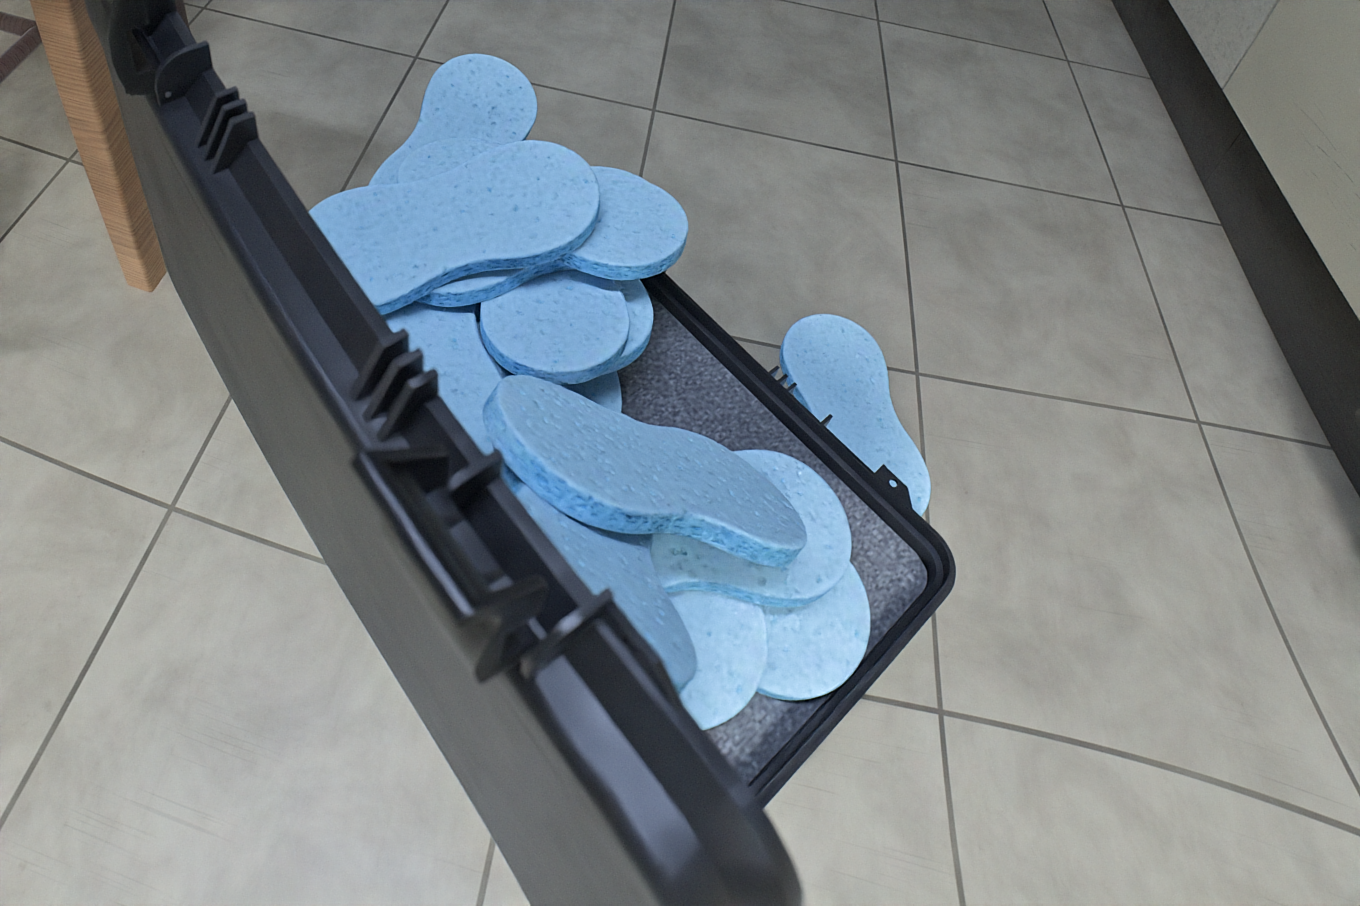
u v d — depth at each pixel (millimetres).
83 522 609
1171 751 536
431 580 170
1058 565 640
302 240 327
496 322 574
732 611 465
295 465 407
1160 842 498
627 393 623
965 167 1035
